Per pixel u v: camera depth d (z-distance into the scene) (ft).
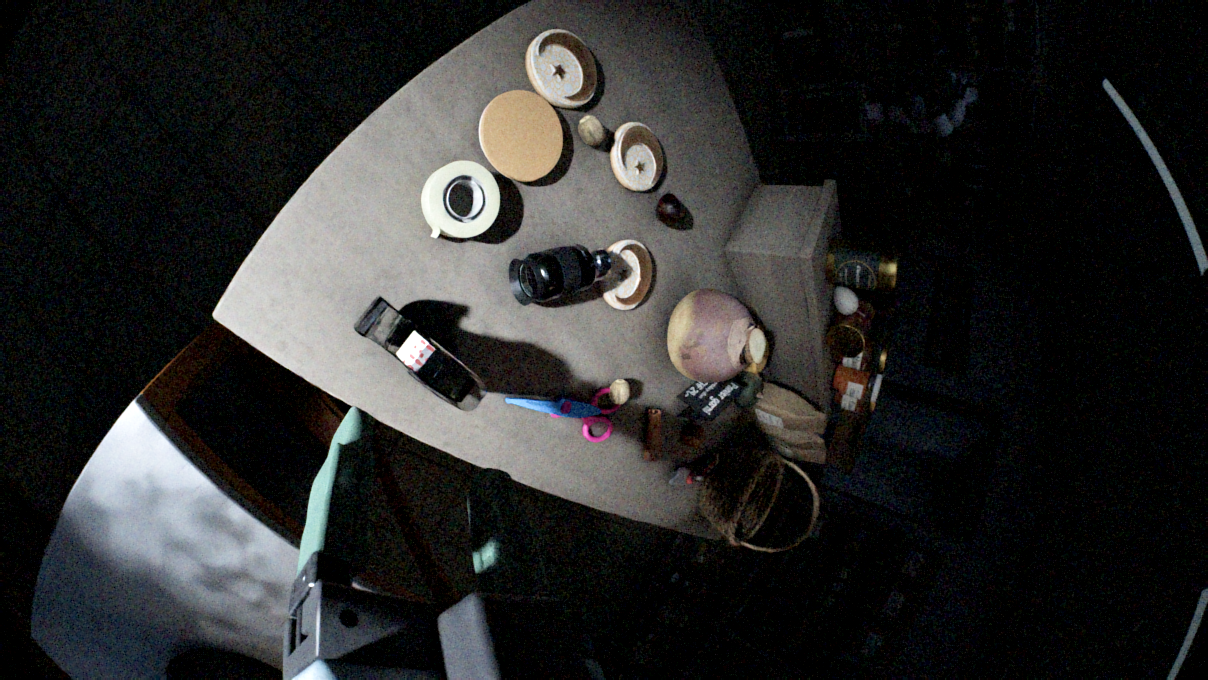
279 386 1.755
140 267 1.205
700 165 1.455
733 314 1.308
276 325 0.564
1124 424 1.916
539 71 0.819
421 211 0.746
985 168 5.892
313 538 0.241
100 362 0.966
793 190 1.697
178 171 1.292
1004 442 5.254
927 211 8.695
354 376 0.710
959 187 7.183
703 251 1.602
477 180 0.771
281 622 0.589
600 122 0.962
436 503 3.515
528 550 0.445
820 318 1.723
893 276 1.375
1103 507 1.870
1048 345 5.308
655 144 1.179
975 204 7.053
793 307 1.790
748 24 5.868
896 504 11.512
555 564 5.178
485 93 0.769
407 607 0.226
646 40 1.080
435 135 0.718
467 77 0.724
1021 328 6.028
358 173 0.622
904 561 4.995
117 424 0.295
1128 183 1.813
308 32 1.666
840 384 2.378
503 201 0.889
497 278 0.930
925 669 3.719
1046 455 4.356
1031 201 5.630
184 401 1.261
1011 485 4.690
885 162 7.436
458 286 0.857
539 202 0.965
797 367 2.321
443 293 0.833
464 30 2.576
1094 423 2.853
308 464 1.702
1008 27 2.904
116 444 0.288
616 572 6.613
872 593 4.858
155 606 0.283
